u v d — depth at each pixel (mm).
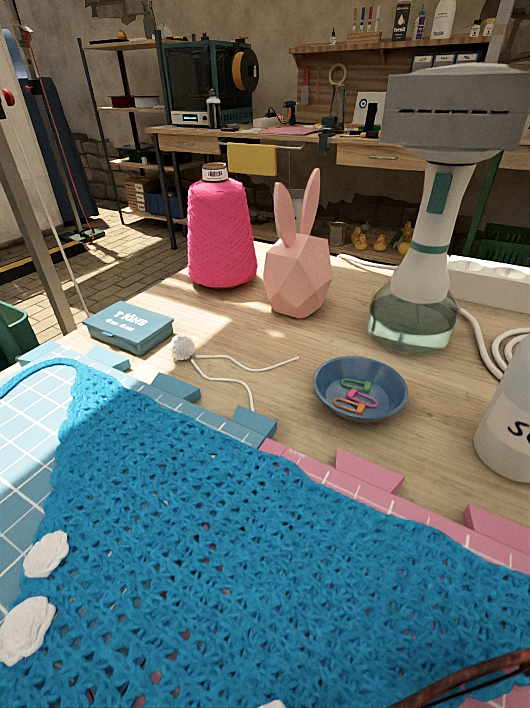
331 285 575
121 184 3679
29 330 486
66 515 259
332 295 549
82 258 2645
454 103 258
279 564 231
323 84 2195
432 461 310
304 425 344
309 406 364
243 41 2162
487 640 198
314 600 215
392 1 1969
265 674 189
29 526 257
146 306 533
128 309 482
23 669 192
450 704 178
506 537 246
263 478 278
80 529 250
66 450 303
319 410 360
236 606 213
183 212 2839
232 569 228
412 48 1906
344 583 222
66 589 222
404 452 318
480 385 384
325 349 440
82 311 2031
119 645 198
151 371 413
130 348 436
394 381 367
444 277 395
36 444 315
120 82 3081
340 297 543
